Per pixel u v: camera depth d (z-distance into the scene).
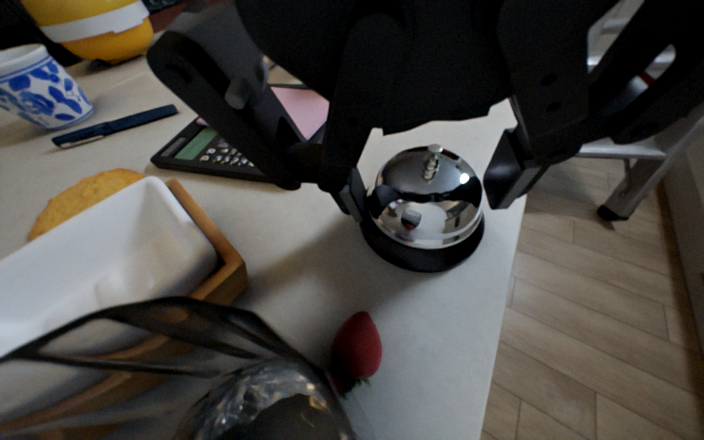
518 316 0.738
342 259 0.138
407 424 0.091
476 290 0.118
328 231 0.151
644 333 0.674
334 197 0.111
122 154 0.239
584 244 0.853
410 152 0.124
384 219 0.120
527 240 0.888
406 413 0.093
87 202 0.179
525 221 0.938
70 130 0.287
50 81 0.261
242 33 0.050
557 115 0.053
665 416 0.570
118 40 0.397
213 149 0.207
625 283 0.759
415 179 0.111
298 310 0.123
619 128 0.063
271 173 0.086
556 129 0.057
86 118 0.302
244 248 0.151
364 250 0.140
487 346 0.104
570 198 0.979
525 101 0.050
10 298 0.107
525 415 0.600
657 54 0.062
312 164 0.091
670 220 0.869
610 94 0.065
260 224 0.161
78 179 0.221
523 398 0.620
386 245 0.131
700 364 0.620
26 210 0.201
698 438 0.543
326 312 0.120
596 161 1.083
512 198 0.099
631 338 0.670
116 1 0.376
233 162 0.191
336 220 0.156
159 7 1.531
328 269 0.135
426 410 0.093
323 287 0.129
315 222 0.157
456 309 0.114
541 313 0.735
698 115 0.638
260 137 0.070
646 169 0.757
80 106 0.291
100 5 0.363
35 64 0.249
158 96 0.320
